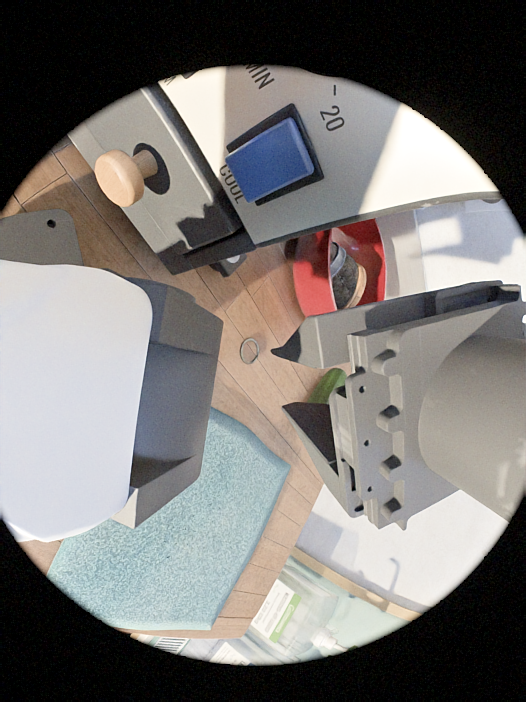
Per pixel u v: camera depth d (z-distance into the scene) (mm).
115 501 61
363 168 87
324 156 90
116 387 58
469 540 832
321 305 309
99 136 129
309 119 82
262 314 327
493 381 64
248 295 307
